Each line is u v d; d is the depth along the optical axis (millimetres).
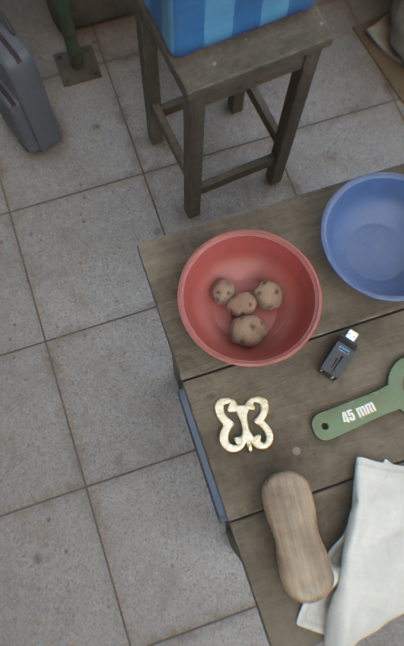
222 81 1087
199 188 1475
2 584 1380
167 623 1364
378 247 741
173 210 1628
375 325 719
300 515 619
